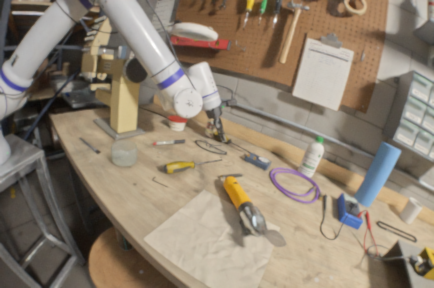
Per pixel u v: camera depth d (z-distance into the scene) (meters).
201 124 1.028
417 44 0.386
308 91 0.706
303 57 0.680
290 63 0.725
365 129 0.628
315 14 0.599
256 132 0.892
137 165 0.502
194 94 0.546
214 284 0.235
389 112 0.547
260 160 0.679
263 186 0.559
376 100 0.574
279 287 0.242
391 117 0.518
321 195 0.551
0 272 0.340
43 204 1.009
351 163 0.690
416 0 0.303
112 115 0.637
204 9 0.874
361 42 0.530
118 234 0.456
